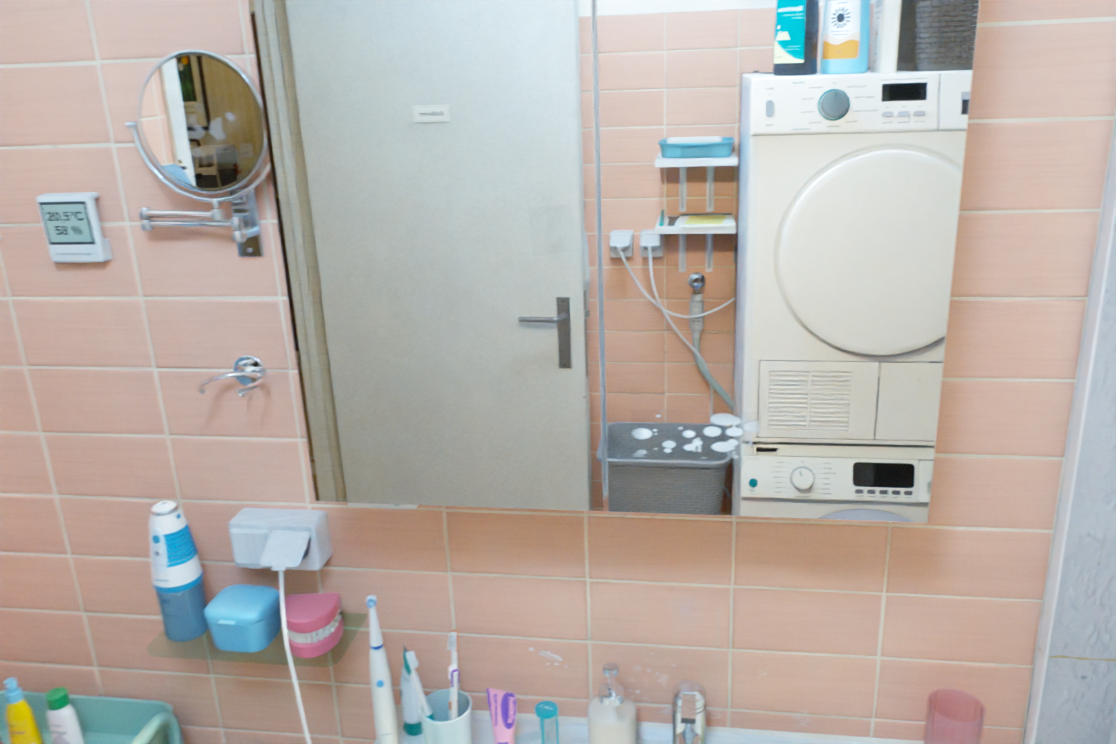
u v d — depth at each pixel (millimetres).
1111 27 1001
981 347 1131
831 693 1318
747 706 1346
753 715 1349
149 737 1367
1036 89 1031
